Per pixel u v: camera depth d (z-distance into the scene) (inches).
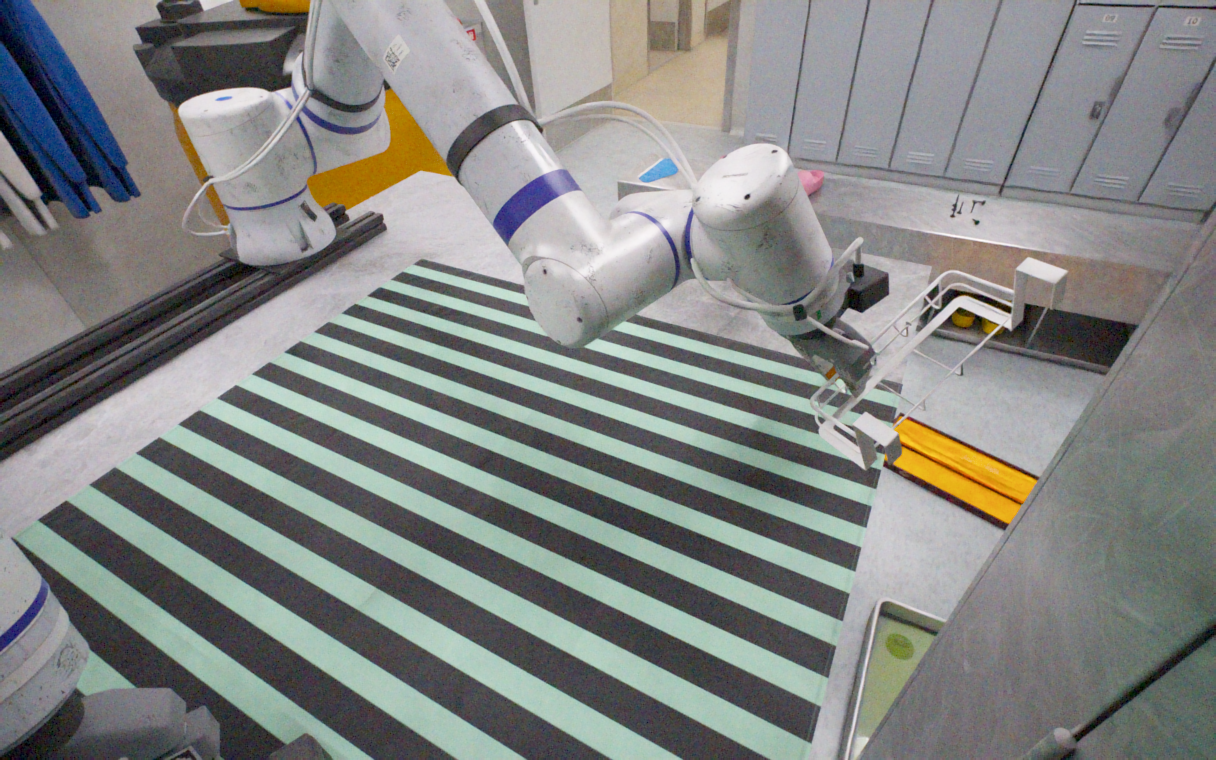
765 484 30.54
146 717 15.12
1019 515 24.00
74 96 75.43
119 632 26.09
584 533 28.82
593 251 22.93
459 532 29.20
